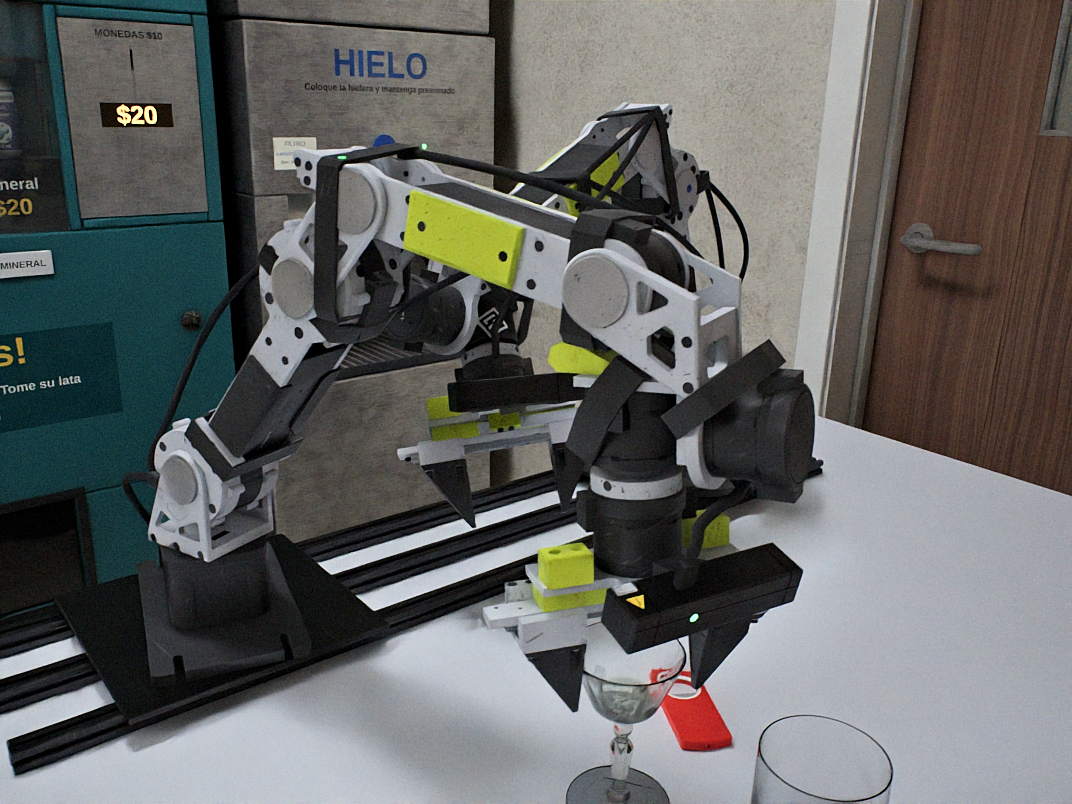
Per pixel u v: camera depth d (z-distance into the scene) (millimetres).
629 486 564
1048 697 805
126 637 811
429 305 821
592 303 532
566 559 563
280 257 652
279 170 1816
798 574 556
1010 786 698
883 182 1621
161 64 1613
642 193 1023
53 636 845
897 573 1013
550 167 963
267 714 757
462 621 898
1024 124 1458
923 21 1551
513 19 2177
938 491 1232
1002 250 1518
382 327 686
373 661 831
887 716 775
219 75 1824
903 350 1684
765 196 1721
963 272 1574
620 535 574
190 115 1665
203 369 1801
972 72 1504
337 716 757
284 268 648
